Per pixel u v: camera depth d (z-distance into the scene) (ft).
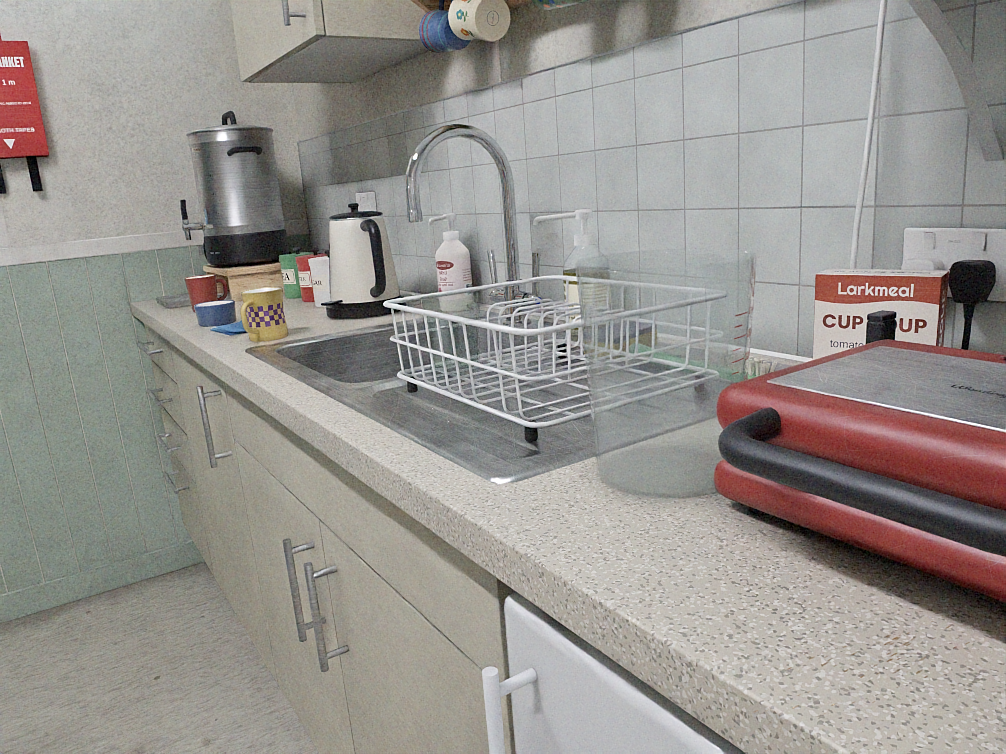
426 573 2.467
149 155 7.198
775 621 1.374
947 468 1.329
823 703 1.149
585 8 3.945
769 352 3.358
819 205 3.005
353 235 5.180
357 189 6.853
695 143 3.475
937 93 2.534
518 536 1.793
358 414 2.908
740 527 1.752
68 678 6.230
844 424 1.503
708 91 3.351
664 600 1.473
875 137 2.752
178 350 5.902
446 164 5.422
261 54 5.496
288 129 7.890
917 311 2.373
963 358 1.817
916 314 2.377
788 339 3.263
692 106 3.444
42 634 6.933
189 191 7.461
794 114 3.014
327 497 3.243
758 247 3.298
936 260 2.584
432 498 2.078
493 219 5.047
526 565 1.711
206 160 6.630
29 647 6.727
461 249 5.151
